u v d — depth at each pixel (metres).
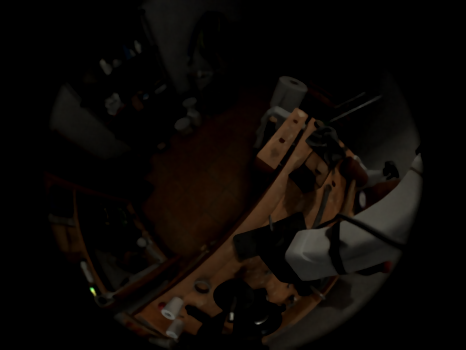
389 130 0.176
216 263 0.220
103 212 0.489
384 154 0.215
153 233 0.970
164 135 1.379
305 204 0.266
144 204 1.098
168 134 1.400
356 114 0.577
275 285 0.183
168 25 0.435
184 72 1.209
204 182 1.187
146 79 0.862
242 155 1.290
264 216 0.263
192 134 1.437
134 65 0.597
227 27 0.849
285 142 0.341
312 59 3.280
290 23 1.262
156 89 0.833
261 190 0.723
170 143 1.403
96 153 0.785
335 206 0.253
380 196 0.172
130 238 0.616
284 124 0.372
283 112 0.553
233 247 0.237
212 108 1.531
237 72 1.855
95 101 0.449
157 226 1.004
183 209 1.082
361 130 0.493
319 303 0.120
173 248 0.917
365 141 0.416
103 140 0.820
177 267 0.796
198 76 1.238
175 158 1.310
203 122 1.511
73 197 0.230
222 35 0.996
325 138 0.299
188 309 0.132
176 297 0.161
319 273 0.062
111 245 0.436
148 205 1.094
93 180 0.589
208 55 1.216
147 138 1.144
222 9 0.508
